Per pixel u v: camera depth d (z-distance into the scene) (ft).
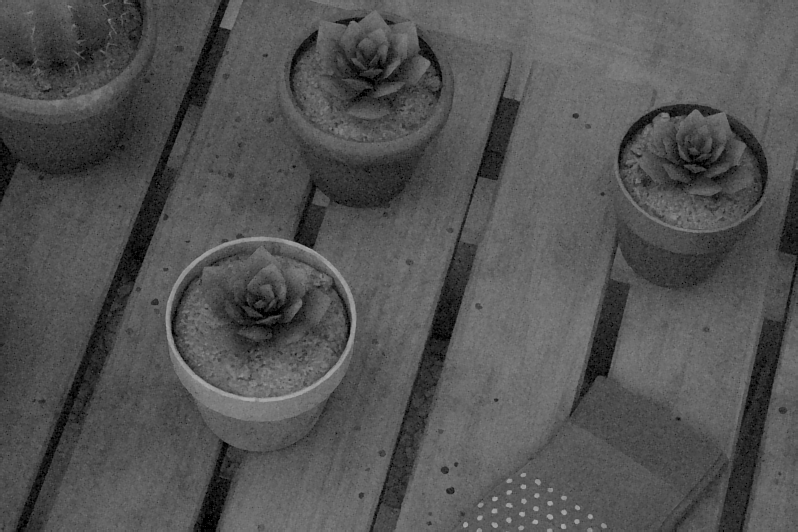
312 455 3.599
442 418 3.643
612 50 5.723
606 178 3.889
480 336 3.722
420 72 3.627
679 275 3.728
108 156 3.864
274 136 3.901
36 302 3.715
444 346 6.676
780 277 6.169
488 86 3.974
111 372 3.657
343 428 3.625
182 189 3.838
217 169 3.861
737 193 3.621
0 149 3.869
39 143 3.712
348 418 3.635
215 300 3.397
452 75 3.686
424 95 3.685
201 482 3.566
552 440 3.632
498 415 3.650
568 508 3.522
